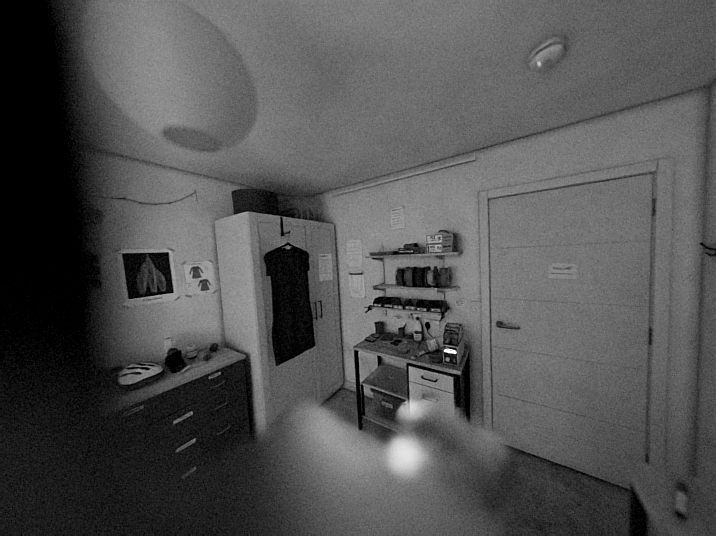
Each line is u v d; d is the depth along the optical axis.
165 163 1.666
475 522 0.106
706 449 1.167
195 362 1.670
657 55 0.920
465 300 1.842
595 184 1.375
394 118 1.256
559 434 1.572
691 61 0.960
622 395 1.383
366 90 1.033
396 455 0.170
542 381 1.601
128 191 1.545
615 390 1.399
